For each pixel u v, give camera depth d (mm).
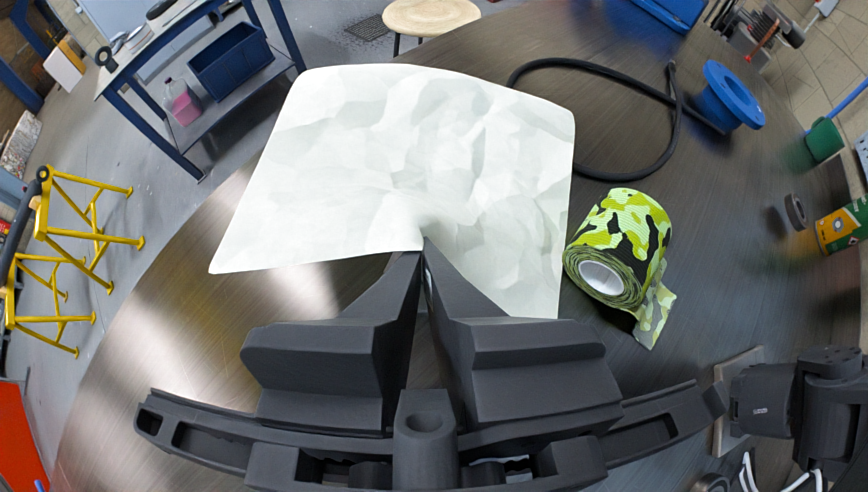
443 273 95
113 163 1317
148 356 159
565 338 51
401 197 140
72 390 817
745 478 125
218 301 175
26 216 434
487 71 237
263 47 1095
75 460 106
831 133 188
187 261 183
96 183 947
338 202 136
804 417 65
